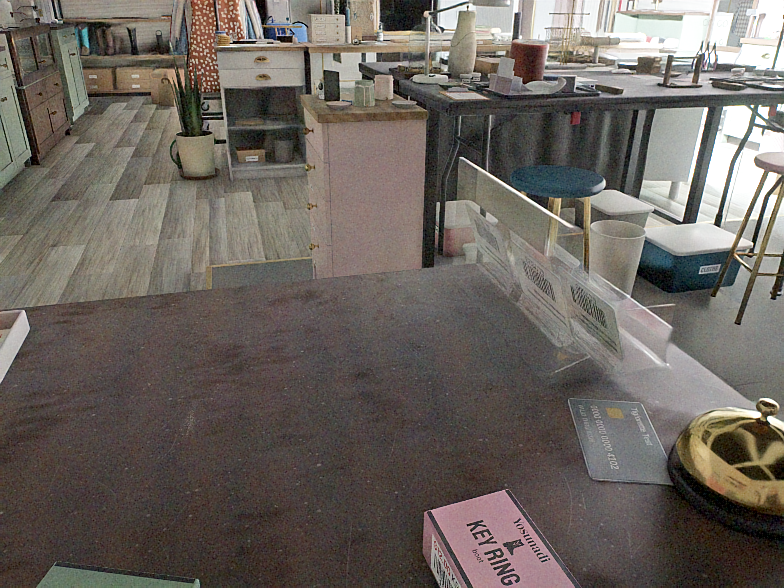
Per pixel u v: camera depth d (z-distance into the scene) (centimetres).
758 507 33.1
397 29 1346.3
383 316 57.0
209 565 31.8
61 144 541.0
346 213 209.5
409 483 37.4
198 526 34.1
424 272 66.4
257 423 42.5
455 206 330.2
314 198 231.3
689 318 255.5
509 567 28.3
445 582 29.6
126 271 292.5
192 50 469.2
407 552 32.7
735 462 33.8
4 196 399.3
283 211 377.8
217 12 452.7
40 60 498.8
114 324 55.0
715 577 31.5
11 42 436.2
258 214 372.0
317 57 882.0
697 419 37.5
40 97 488.0
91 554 32.3
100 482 37.1
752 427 34.8
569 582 27.6
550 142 355.7
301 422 42.6
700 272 275.2
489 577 27.8
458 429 42.1
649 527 34.4
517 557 28.8
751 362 224.7
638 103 209.5
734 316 257.6
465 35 248.1
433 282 64.0
